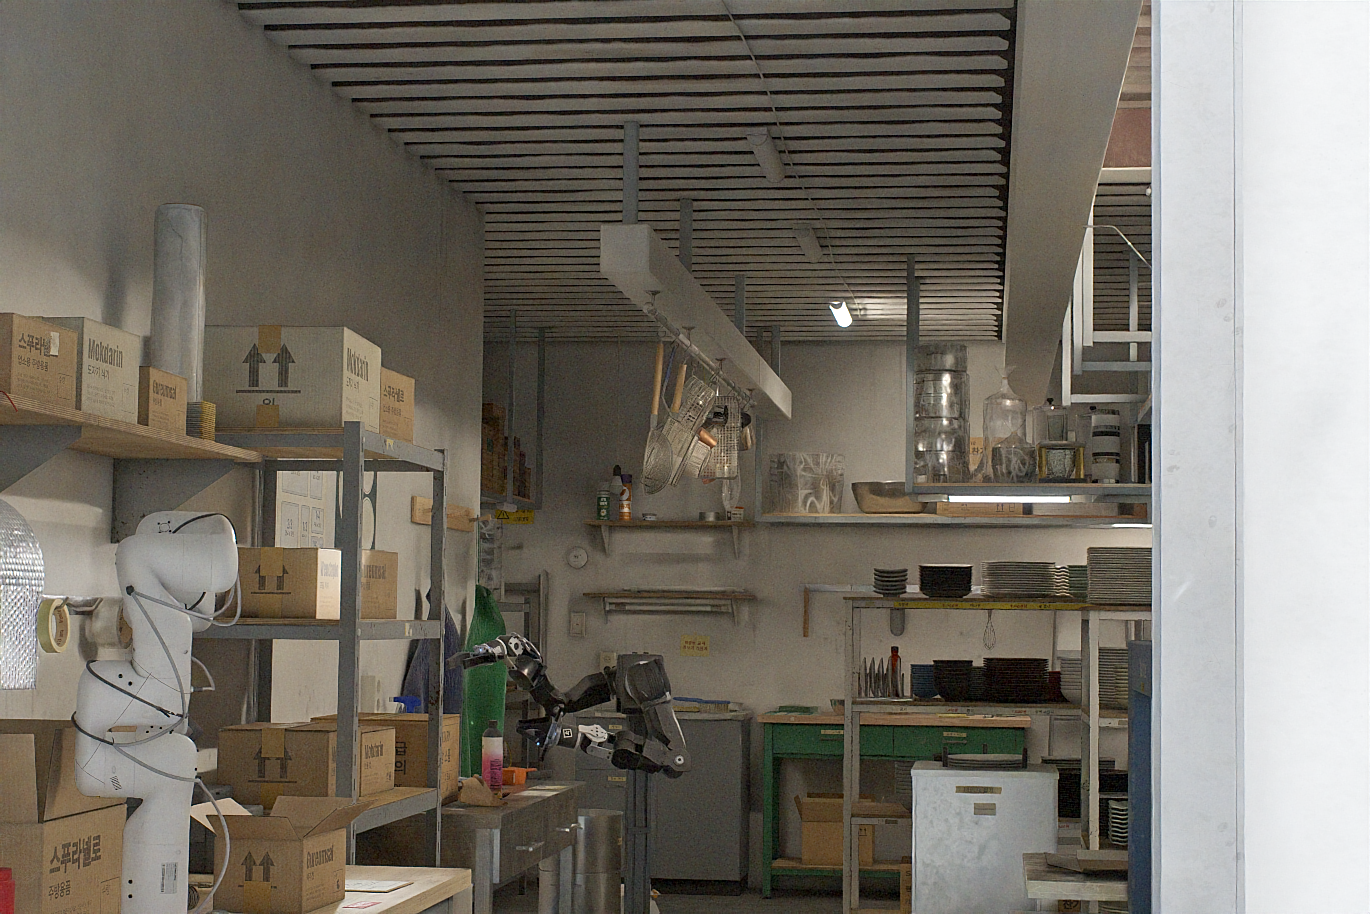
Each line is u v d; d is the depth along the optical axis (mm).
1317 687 1600
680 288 7088
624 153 6538
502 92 6210
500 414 10482
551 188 7586
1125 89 6112
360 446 4757
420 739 5627
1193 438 1538
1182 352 1543
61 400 3788
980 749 10879
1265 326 1622
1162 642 1531
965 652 11378
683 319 7414
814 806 11023
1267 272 1624
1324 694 1599
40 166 4304
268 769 4802
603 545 11658
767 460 11576
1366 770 1592
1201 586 1530
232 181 5394
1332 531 1606
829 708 11449
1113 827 7300
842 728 10973
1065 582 9319
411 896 4160
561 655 11648
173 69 5001
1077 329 7277
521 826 5881
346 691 4720
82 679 3299
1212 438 1536
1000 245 8660
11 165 4176
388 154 6789
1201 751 1523
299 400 4833
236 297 5426
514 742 11650
